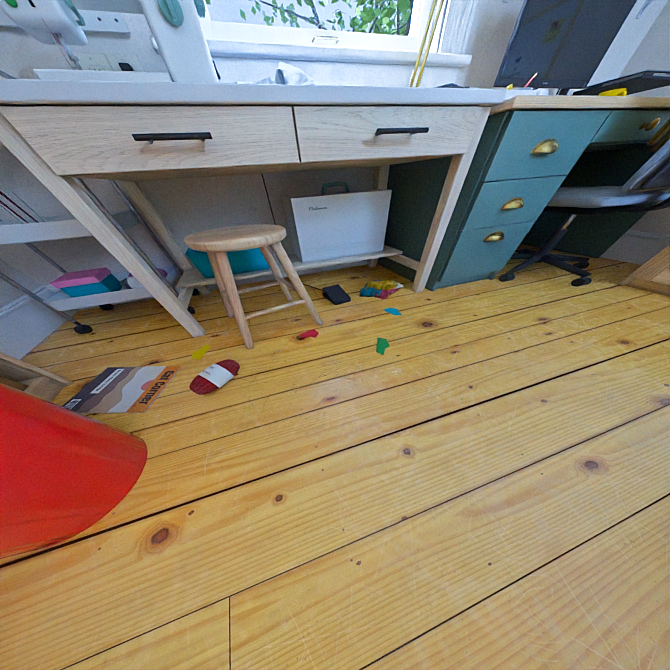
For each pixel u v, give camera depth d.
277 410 0.562
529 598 0.294
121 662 0.272
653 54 0.958
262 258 0.948
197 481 0.436
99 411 0.588
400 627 0.281
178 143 0.437
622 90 0.829
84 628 0.295
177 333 0.894
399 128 0.496
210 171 0.578
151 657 0.274
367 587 0.310
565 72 0.841
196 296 1.193
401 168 0.960
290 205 0.861
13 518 0.277
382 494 0.400
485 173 0.669
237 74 0.704
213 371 0.600
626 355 0.647
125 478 0.416
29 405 0.310
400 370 0.651
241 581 0.322
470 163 0.656
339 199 0.873
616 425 0.478
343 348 0.751
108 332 0.933
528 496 0.385
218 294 1.197
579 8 0.717
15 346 0.813
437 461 0.440
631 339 0.702
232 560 0.341
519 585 0.304
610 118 0.646
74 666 0.272
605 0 0.720
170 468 0.460
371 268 1.393
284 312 0.986
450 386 0.592
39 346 0.876
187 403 0.597
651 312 0.818
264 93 0.413
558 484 0.396
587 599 0.290
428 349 0.721
